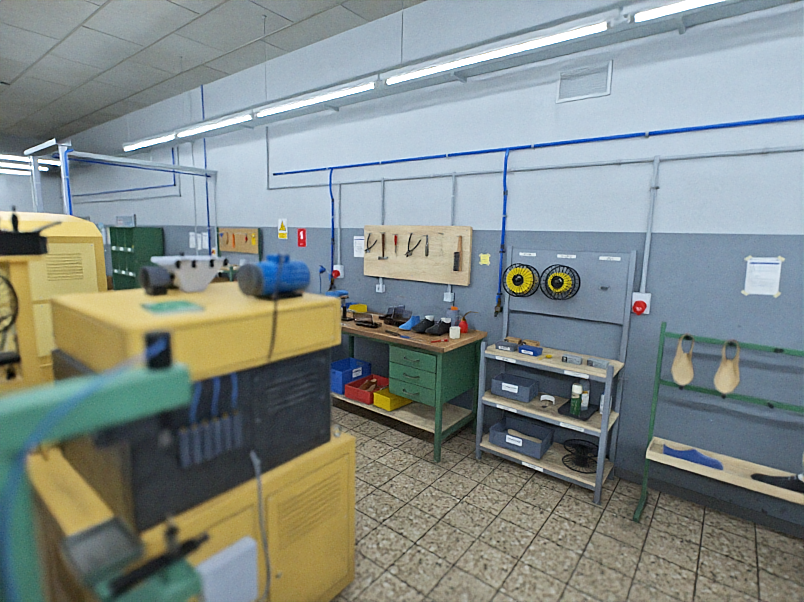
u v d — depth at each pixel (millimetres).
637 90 2738
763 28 2343
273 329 1503
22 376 1647
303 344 1647
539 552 2310
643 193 2779
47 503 1414
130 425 976
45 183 9984
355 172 4314
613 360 2945
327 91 3499
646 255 2779
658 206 2736
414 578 2115
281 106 3904
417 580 2104
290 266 1721
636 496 2834
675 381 2433
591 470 2897
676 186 2665
